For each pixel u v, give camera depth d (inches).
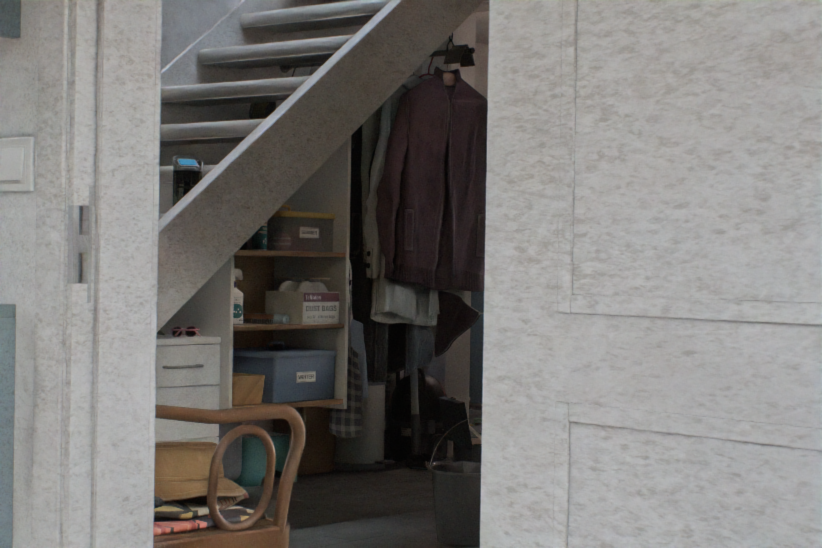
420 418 321.32
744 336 67.80
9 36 104.87
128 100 104.94
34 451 103.67
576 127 75.33
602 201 74.03
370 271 276.90
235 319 249.10
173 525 124.06
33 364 104.70
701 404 69.52
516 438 78.20
